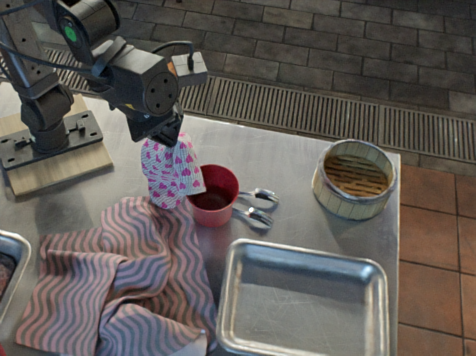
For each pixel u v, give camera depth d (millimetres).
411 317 1860
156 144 1050
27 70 1038
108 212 1100
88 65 880
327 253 1040
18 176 1158
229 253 1043
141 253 1057
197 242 1078
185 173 1015
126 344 946
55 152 1179
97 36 814
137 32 2627
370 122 2314
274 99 2388
